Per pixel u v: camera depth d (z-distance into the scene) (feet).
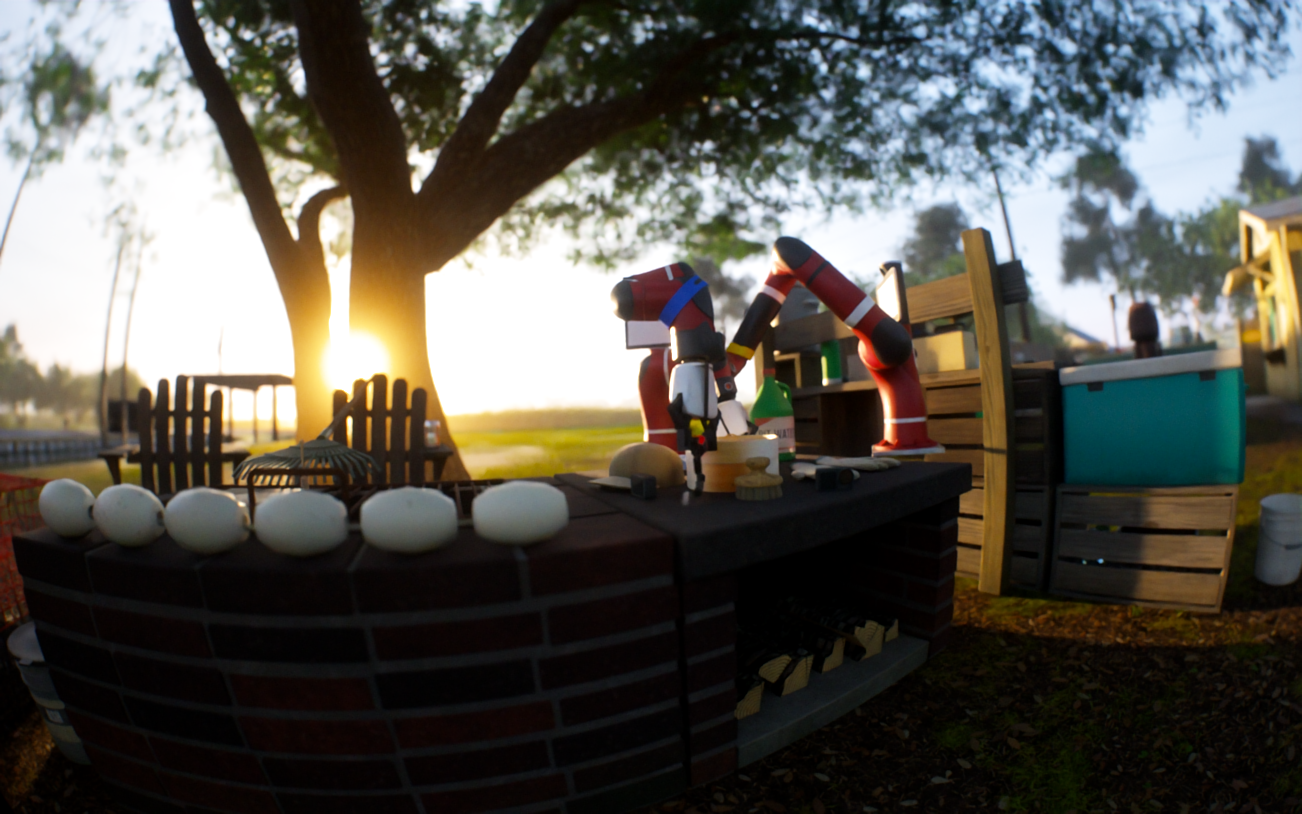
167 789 0.685
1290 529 1.356
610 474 3.498
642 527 2.258
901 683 2.789
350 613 1.417
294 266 9.751
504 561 1.737
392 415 7.061
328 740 1.253
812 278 4.107
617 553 1.962
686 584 2.097
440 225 9.883
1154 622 2.199
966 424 4.665
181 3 3.505
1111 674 1.911
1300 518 1.262
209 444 5.264
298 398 11.161
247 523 1.431
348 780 1.242
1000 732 1.879
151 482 4.146
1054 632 2.792
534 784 1.635
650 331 5.745
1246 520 2.788
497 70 12.232
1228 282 13.981
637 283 3.058
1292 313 8.007
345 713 1.331
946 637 3.129
